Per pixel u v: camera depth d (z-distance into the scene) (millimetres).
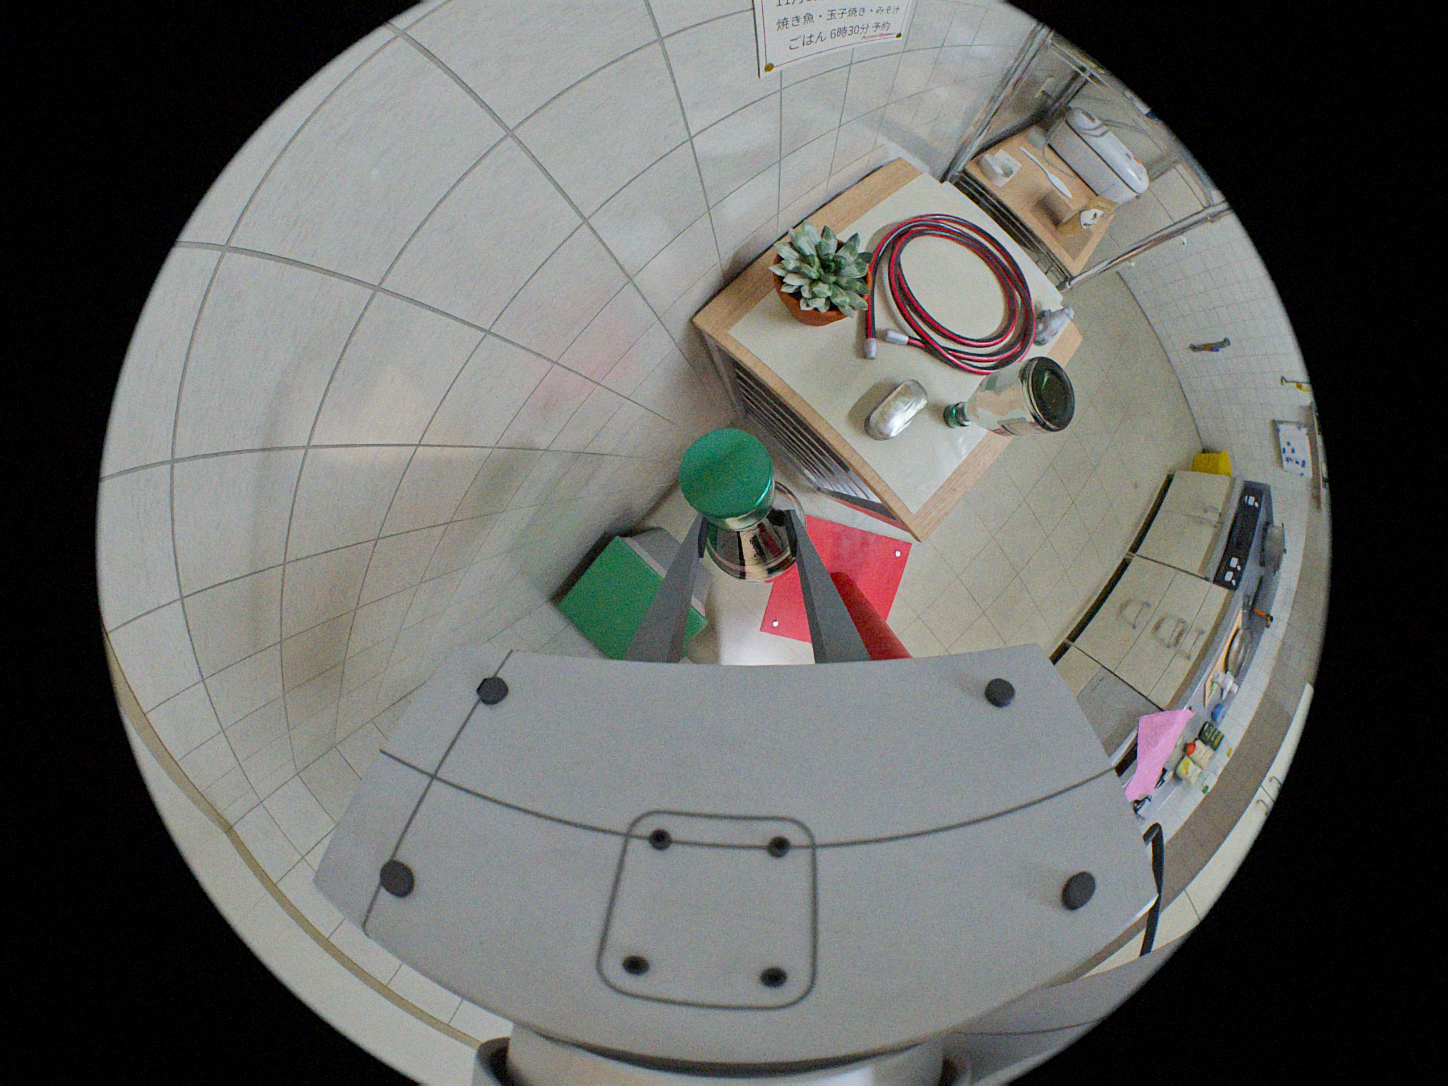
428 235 110
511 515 475
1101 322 1002
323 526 178
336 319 99
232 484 83
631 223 218
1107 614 1127
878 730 53
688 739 54
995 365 382
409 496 258
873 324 385
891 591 1384
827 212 371
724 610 1488
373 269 98
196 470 52
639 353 418
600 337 327
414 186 78
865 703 58
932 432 413
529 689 63
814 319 352
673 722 57
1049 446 1195
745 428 1354
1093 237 416
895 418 390
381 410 172
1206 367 611
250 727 141
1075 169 333
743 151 205
